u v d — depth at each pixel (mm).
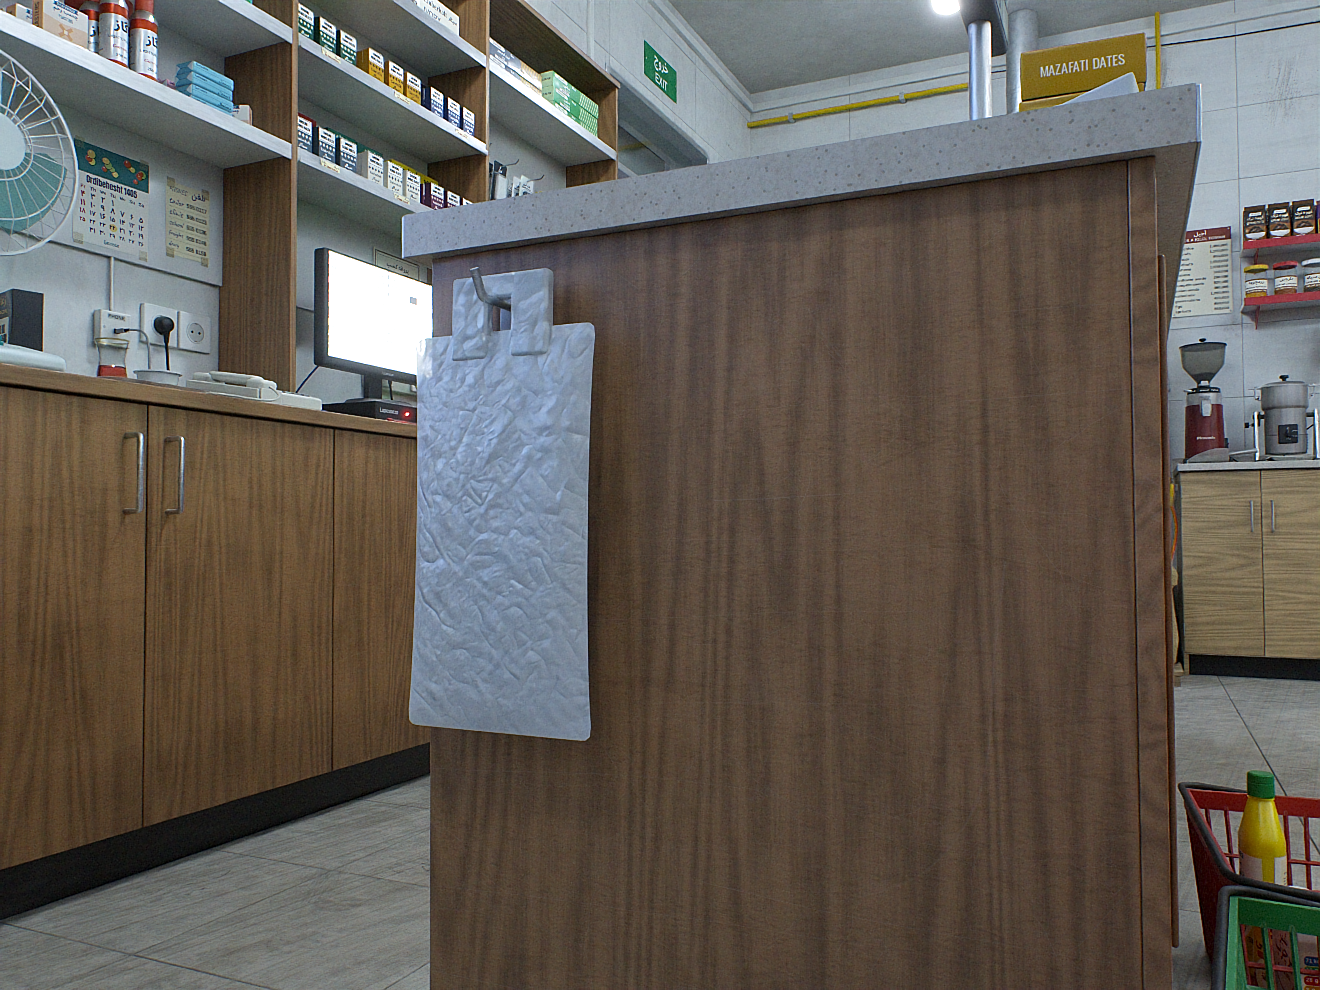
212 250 2328
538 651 860
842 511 799
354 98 2592
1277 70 4646
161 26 2215
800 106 5595
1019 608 742
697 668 847
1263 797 1374
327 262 2326
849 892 788
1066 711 727
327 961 1437
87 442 1687
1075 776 723
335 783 2263
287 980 1376
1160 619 704
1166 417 742
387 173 2599
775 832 815
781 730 815
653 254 875
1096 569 721
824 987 794
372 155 2545
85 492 1682
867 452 792
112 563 1724
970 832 752
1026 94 930
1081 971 718
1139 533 711
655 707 862
